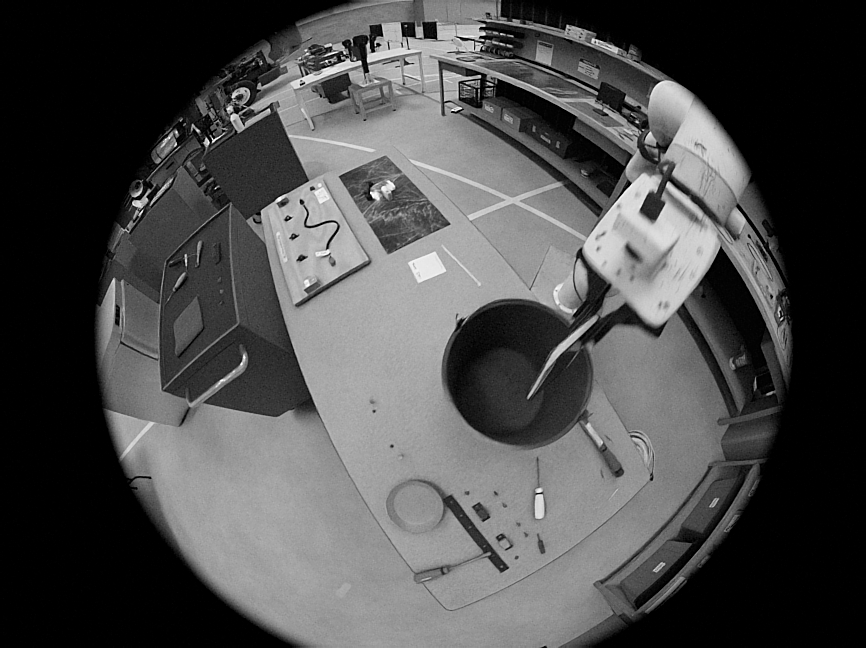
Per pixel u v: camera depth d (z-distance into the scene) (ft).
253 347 2.414
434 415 2.391
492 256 2.941
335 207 3.252
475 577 1.818
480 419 2.336
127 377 2.685
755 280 2.340
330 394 2.485
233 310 2.158
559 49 4.047
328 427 2.375
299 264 2.949
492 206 6.349
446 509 2.089
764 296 2.232
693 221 0.427
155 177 5.184
